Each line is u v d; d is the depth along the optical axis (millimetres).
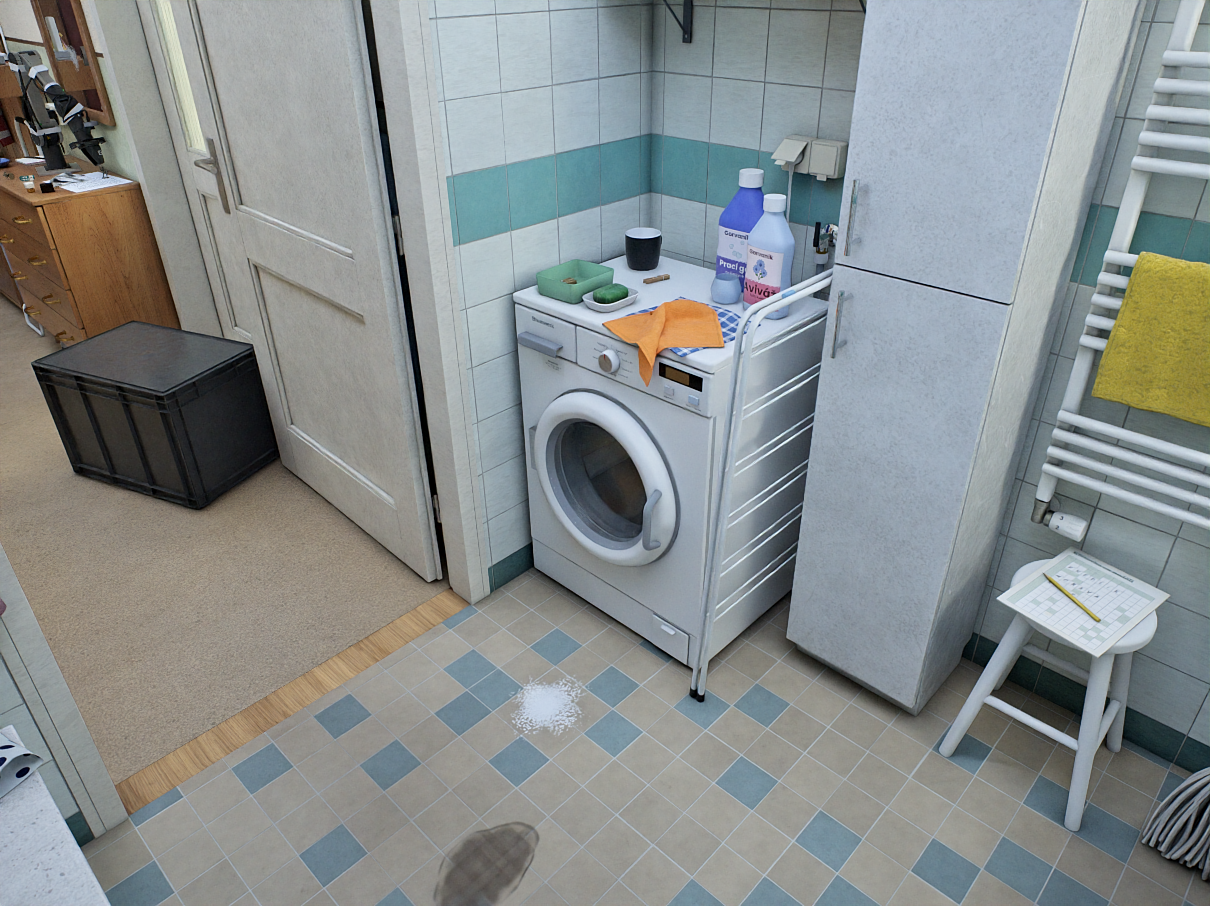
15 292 4118
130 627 2243
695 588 1943
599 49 1961
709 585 1822
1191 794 1592
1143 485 1574
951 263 1442
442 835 1703
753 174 1859
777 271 1775
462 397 2019
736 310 1884
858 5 1699
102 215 3185
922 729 1922
